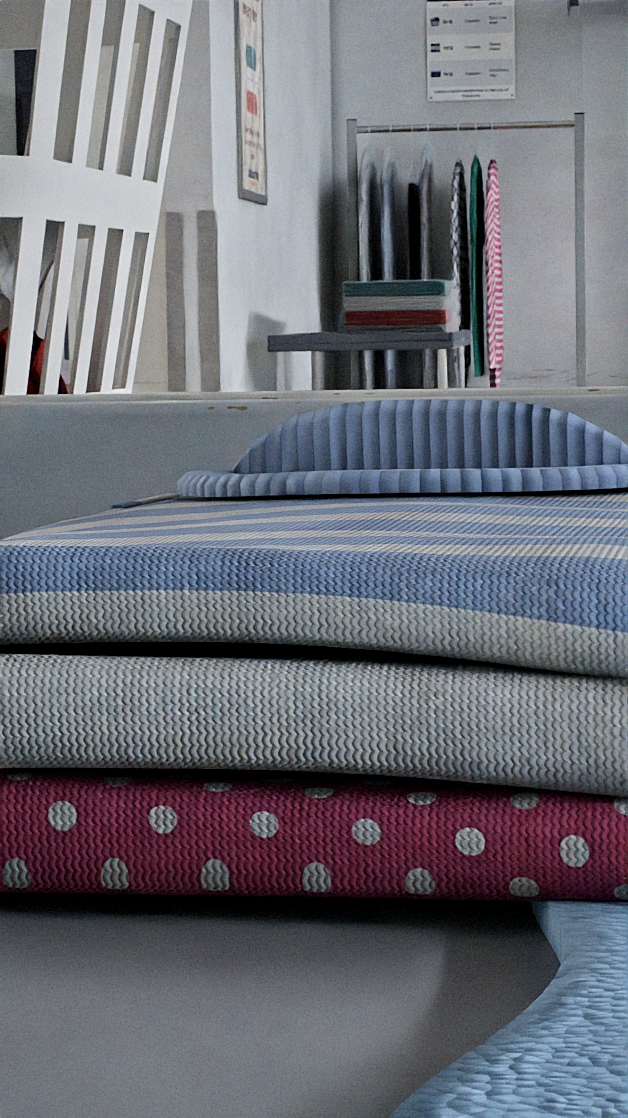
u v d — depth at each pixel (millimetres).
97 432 596
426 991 333
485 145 8507
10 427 599
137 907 384
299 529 409
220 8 6216
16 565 372
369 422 509
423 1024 318
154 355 6242
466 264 8379
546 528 407
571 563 356
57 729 367
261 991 335
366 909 380
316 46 8150
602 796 358
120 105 1070
